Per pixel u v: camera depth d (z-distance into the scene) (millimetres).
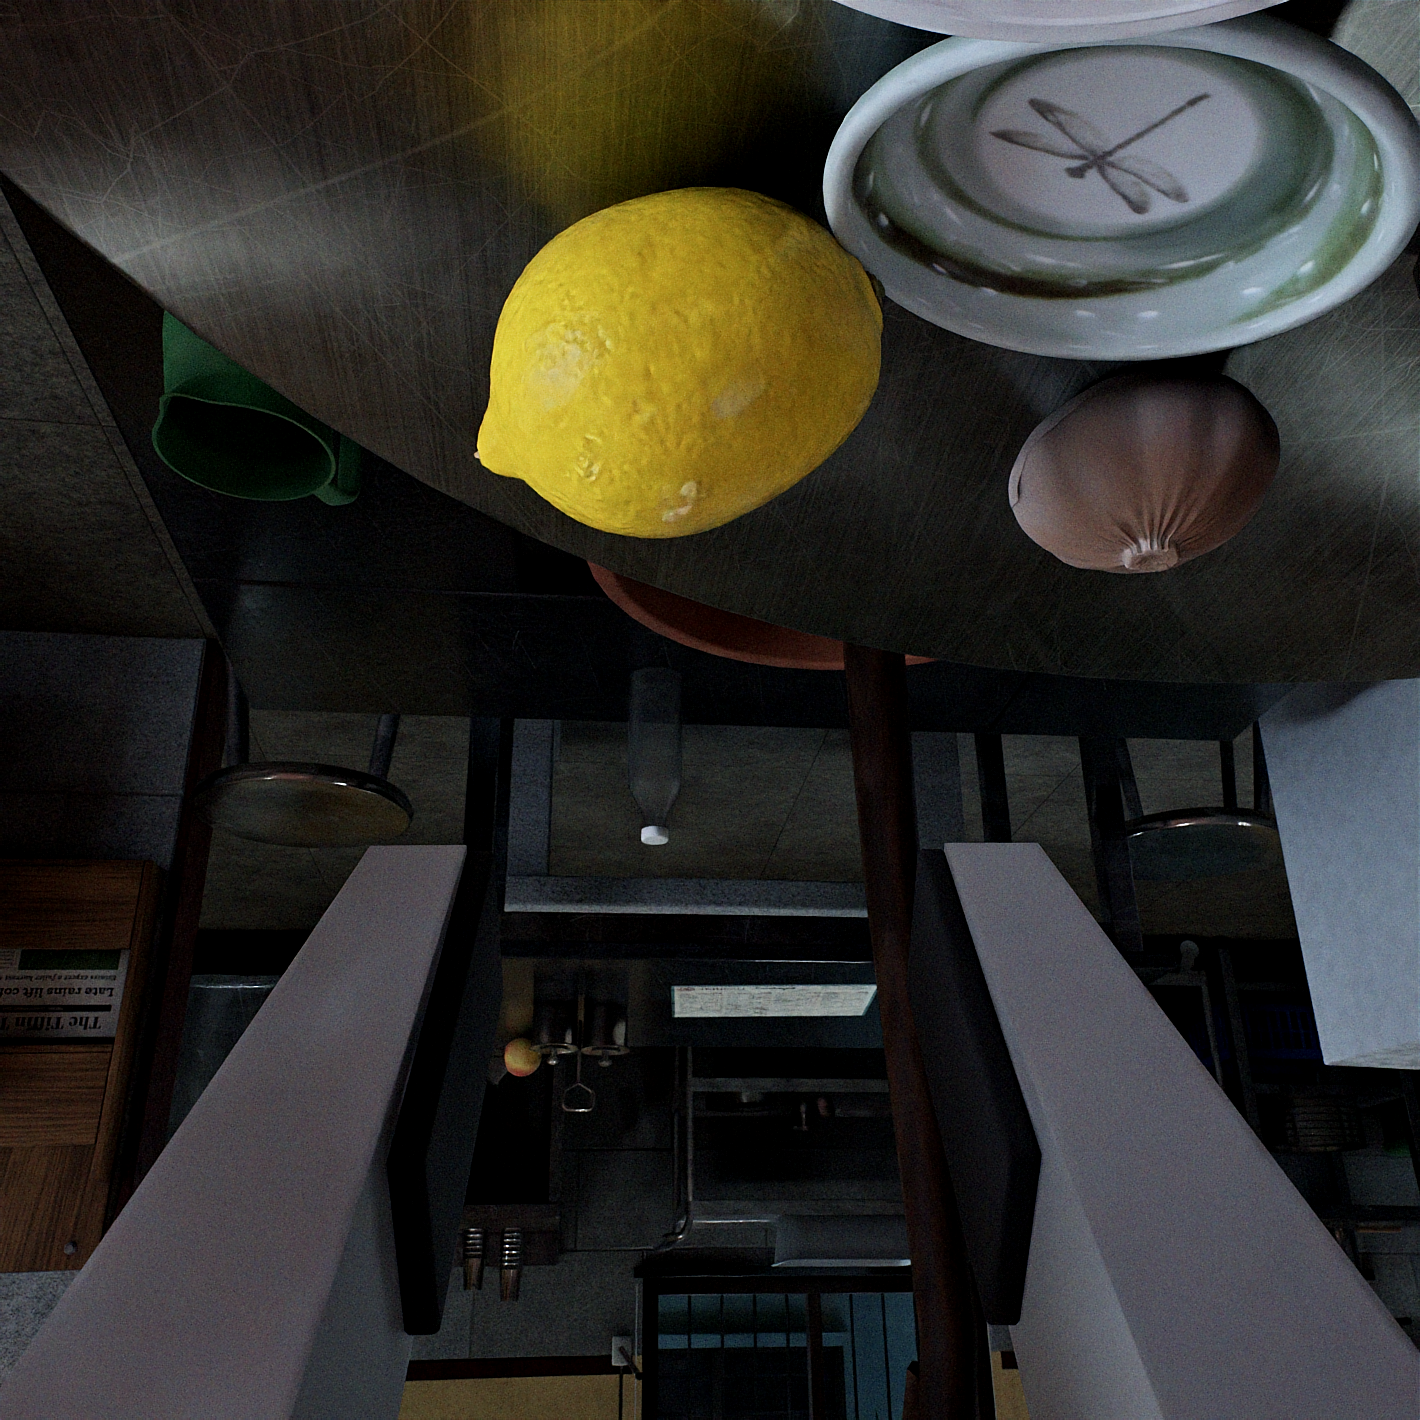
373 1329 75
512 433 265
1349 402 345
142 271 298
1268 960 4961
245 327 314
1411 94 263
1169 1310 65
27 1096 2203
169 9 243
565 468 260
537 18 243
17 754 2490
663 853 3803
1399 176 225
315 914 4278
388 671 1725
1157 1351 63
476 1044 97
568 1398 4406
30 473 2131
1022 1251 82
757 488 267
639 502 261
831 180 249
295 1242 69
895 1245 4215
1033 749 3165
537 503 378
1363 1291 67
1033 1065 82
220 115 262
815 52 250
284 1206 71
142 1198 71
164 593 2462
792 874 3993
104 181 276
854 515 386
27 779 2474
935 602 432
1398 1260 4862
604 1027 2109
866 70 254
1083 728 1919
